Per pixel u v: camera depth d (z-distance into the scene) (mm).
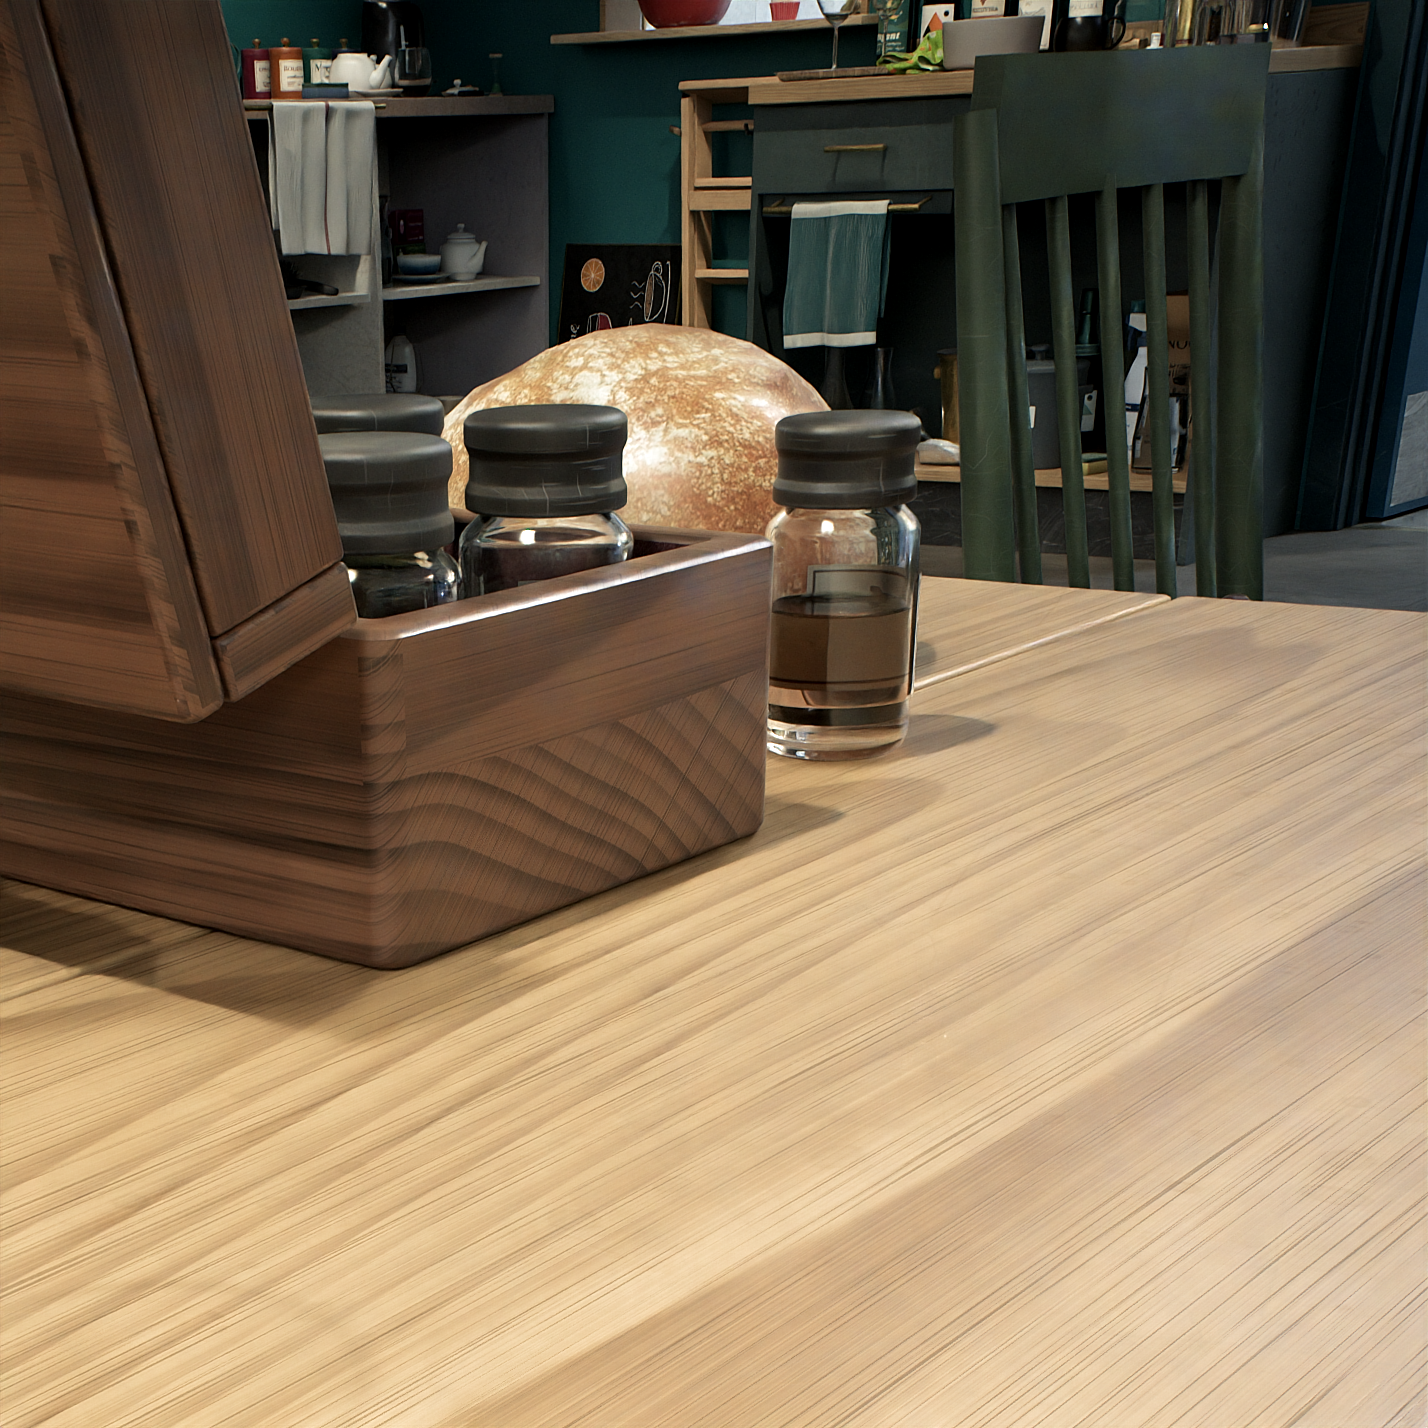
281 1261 238
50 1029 303
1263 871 352
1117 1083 277
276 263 275
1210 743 424
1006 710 454
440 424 372
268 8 6247
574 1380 213
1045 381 5225
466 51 6429
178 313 266
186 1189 255
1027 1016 298
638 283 6280
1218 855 360
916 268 5800
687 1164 258
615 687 341
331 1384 214
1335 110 5061
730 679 362
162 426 268
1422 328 5328
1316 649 491
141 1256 240
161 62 257
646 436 450
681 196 6002
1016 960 319
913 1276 231
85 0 248
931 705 460
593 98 6230
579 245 6375
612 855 350
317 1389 213
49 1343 223
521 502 348
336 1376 215
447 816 319
